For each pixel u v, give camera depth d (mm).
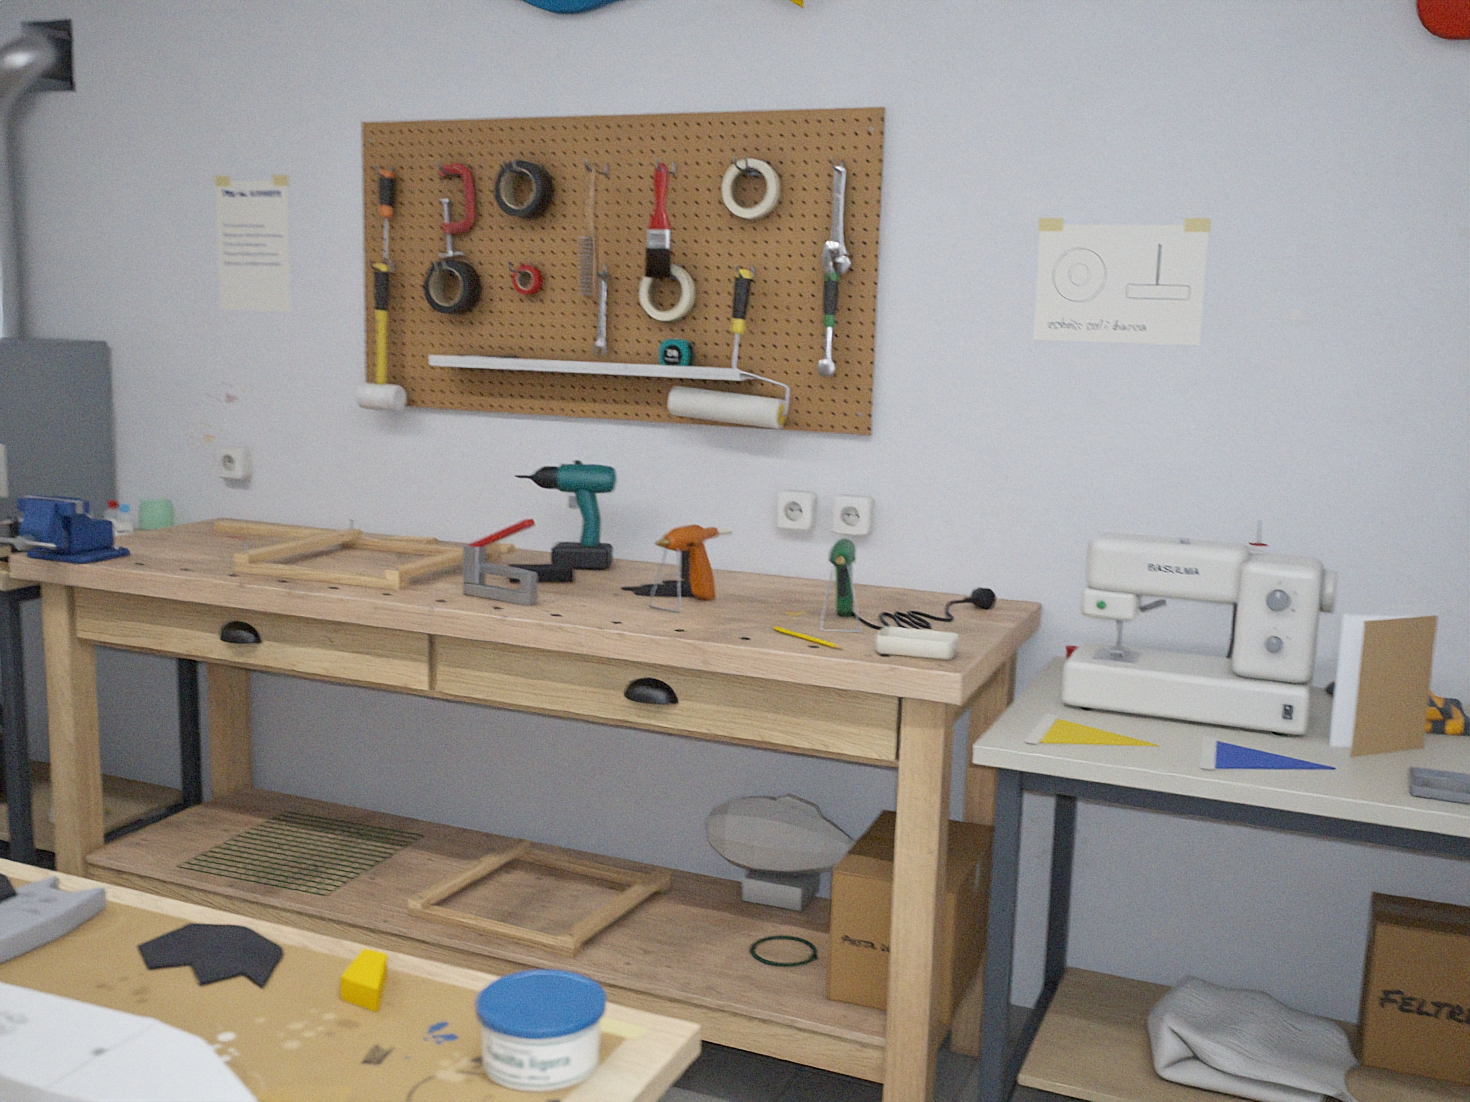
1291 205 2513
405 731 3437
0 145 3568
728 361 2949
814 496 2923
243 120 3367
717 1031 2568
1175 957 2784
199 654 2907
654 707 2510
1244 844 2701
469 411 3237
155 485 3636
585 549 2981
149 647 2958
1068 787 2193
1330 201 2488
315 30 3253
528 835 3340
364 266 3266
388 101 3205
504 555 3138
